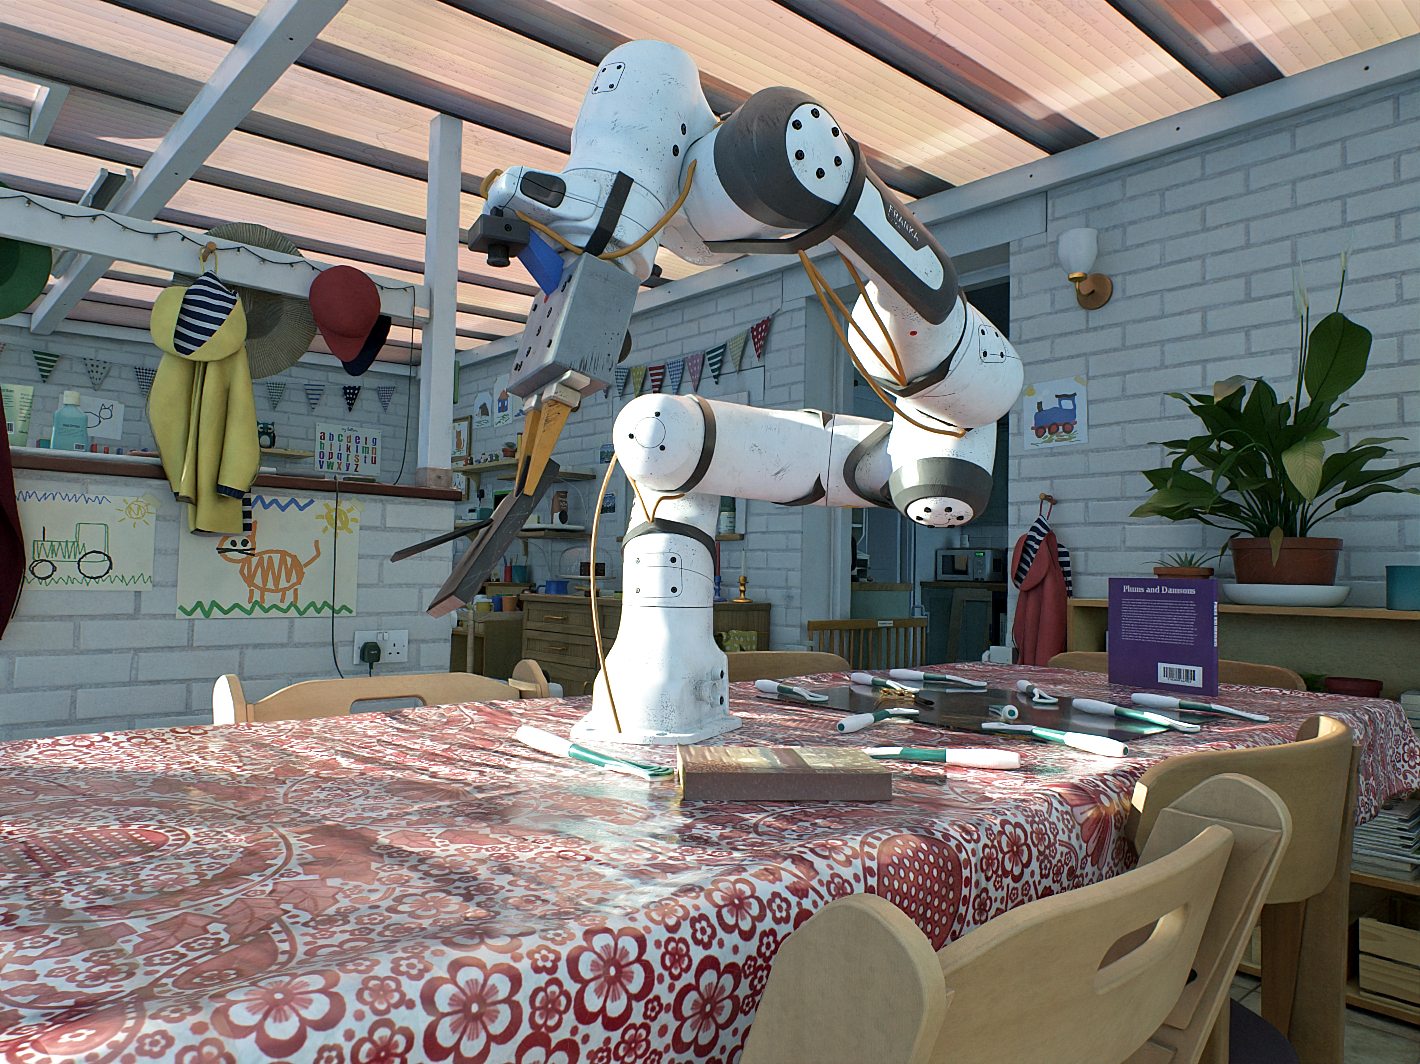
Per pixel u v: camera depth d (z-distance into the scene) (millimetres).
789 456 1082
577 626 4103
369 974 402
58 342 5010
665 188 720
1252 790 673
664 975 478
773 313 3899
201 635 2216
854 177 702
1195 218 2688
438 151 2671
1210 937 682
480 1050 412
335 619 2426
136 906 495
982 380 885
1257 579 2301
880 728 1134
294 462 5807
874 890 590
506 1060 421
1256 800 671
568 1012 440
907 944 382
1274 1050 976
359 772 828
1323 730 1031
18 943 444
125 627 2113
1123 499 2803
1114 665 1695
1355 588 2359
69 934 456
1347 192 2413
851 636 3838
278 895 516
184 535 2195
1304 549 2239
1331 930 1029
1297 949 1238
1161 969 552
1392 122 2349
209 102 2449
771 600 3850
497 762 884
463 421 5863
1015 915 445
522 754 925
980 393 893
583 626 4078
